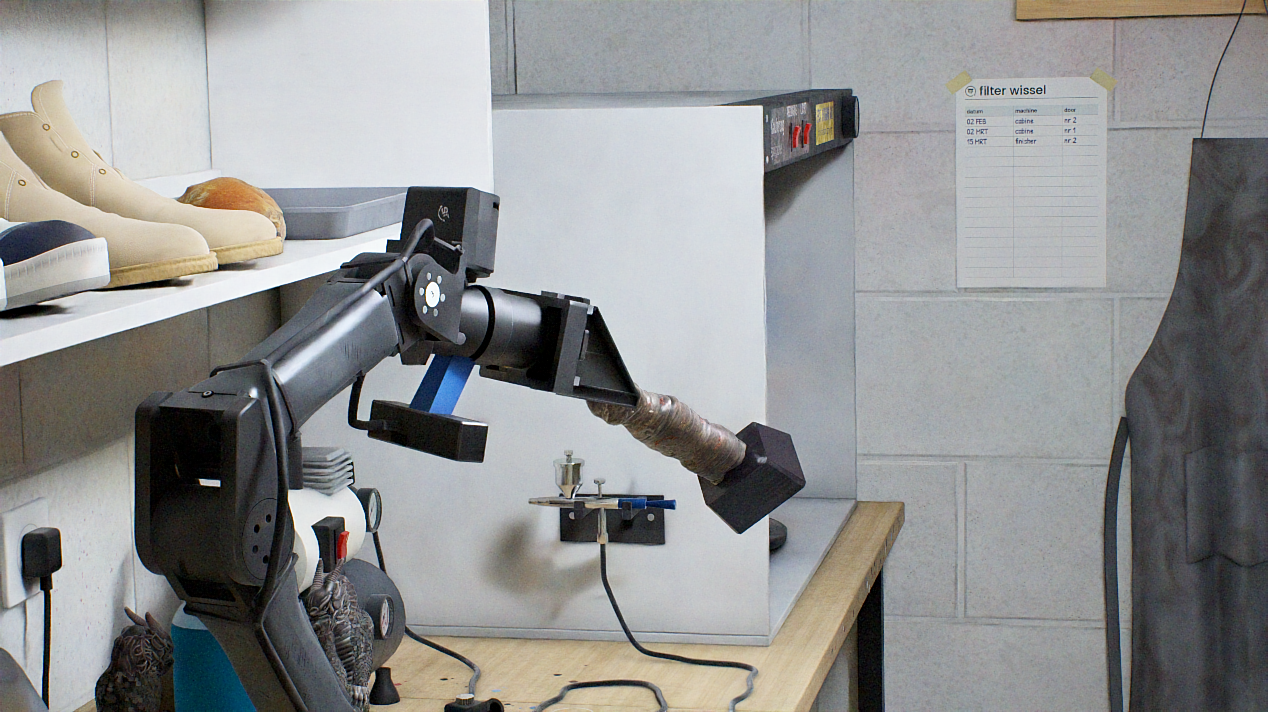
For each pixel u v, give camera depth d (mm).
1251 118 3338
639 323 2654
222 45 2559
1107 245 3401
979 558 3500
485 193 1812
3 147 1792
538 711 2420
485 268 1815
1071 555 3471
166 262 1742
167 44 2467
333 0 2527
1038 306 3433
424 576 2747
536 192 2659
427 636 2754
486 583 2732
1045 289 3428
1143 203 3383
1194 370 3339
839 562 3095
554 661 2629
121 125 2358
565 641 2716
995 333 3451
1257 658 3330
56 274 1564
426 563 2744
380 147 2537
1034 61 3389
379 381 2727
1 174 1773
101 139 2315
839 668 3566
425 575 2746
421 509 2737
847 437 3443
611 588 2701
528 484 2706
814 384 3443
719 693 2486
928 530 3510
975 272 3442
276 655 1593
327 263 2024
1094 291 3414
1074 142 3388
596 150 2638
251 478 1553
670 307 2644
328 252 2030
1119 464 3413
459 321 1770
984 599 3506
